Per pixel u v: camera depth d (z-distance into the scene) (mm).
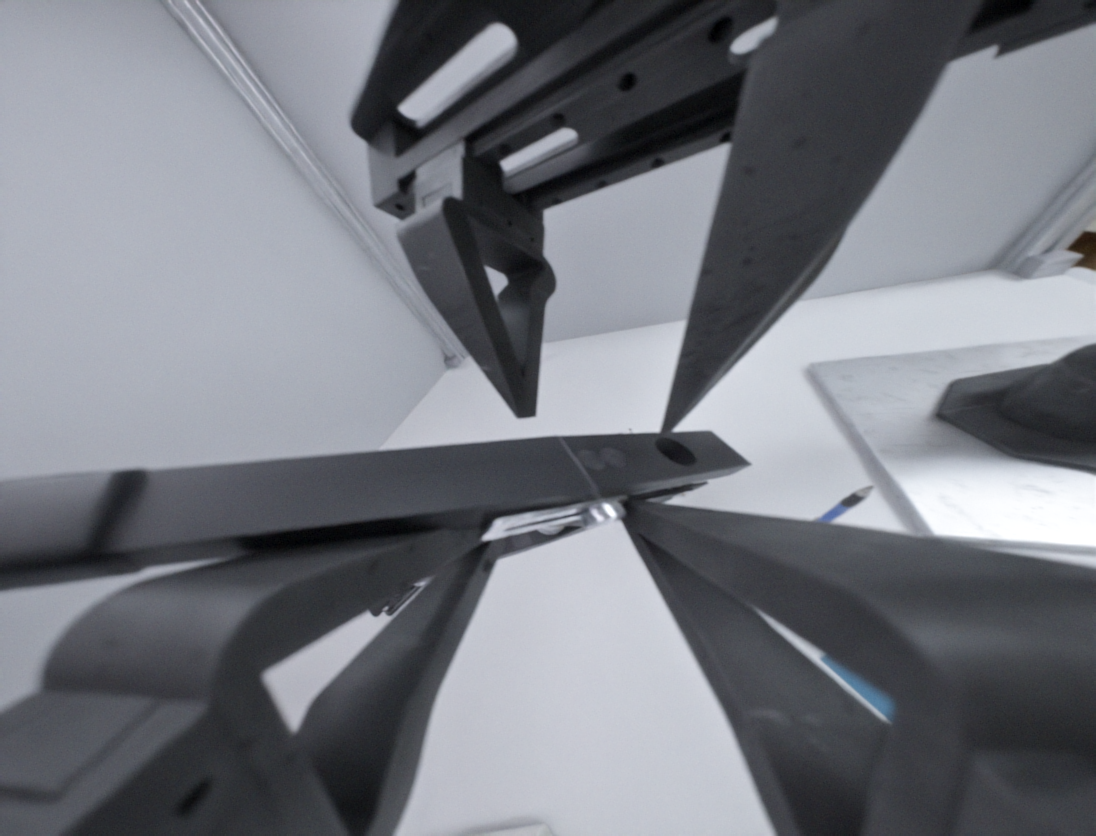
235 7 446
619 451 80
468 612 65
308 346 598
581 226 611
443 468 56
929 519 285
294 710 345
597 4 57
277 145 562
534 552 401
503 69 69
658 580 66
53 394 345
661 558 67
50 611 338
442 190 77
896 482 318
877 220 515
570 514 76
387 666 50
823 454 380
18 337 327
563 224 614
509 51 66
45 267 343
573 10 58
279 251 558
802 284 65
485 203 80
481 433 650
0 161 322
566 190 86
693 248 606
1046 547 254
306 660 386
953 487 298
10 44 329
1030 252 489
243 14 451
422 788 264
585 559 373
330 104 521
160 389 419
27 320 332
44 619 335
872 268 577
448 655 56
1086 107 382
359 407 695
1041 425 302
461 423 707
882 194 486
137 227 406
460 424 705
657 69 53
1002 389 348
